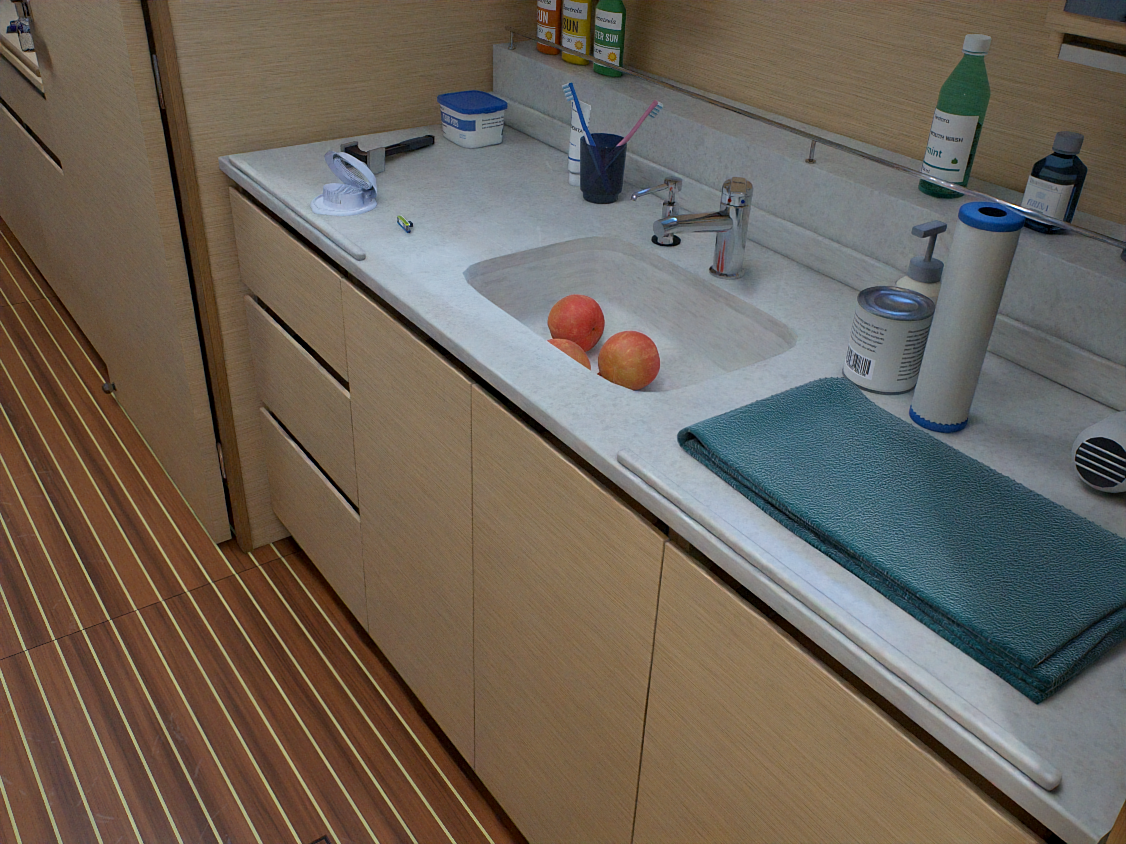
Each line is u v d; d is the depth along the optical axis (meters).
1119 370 1.202
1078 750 0.786
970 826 0.829
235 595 2.187
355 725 1.905
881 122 1.581
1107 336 1.215
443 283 1.446
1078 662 0.849
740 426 1.105
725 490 1.051
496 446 1.315
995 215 1.073
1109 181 1.344
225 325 2.036
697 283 1.512
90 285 2.658
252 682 1.984
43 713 1.905
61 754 1.830
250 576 2.240
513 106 2.058
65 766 1.809
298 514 2.121
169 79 1.769
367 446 1.690
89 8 1.887
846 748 0.925
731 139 1.616
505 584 1.408
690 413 1.176
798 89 1.684
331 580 2.062
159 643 2.062
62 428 2.698
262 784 1.790
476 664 1.571
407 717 1.926
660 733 1.182
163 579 2.221
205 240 1.930
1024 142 1.416
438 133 2.034
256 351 2.040
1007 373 1.287
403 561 1.703
